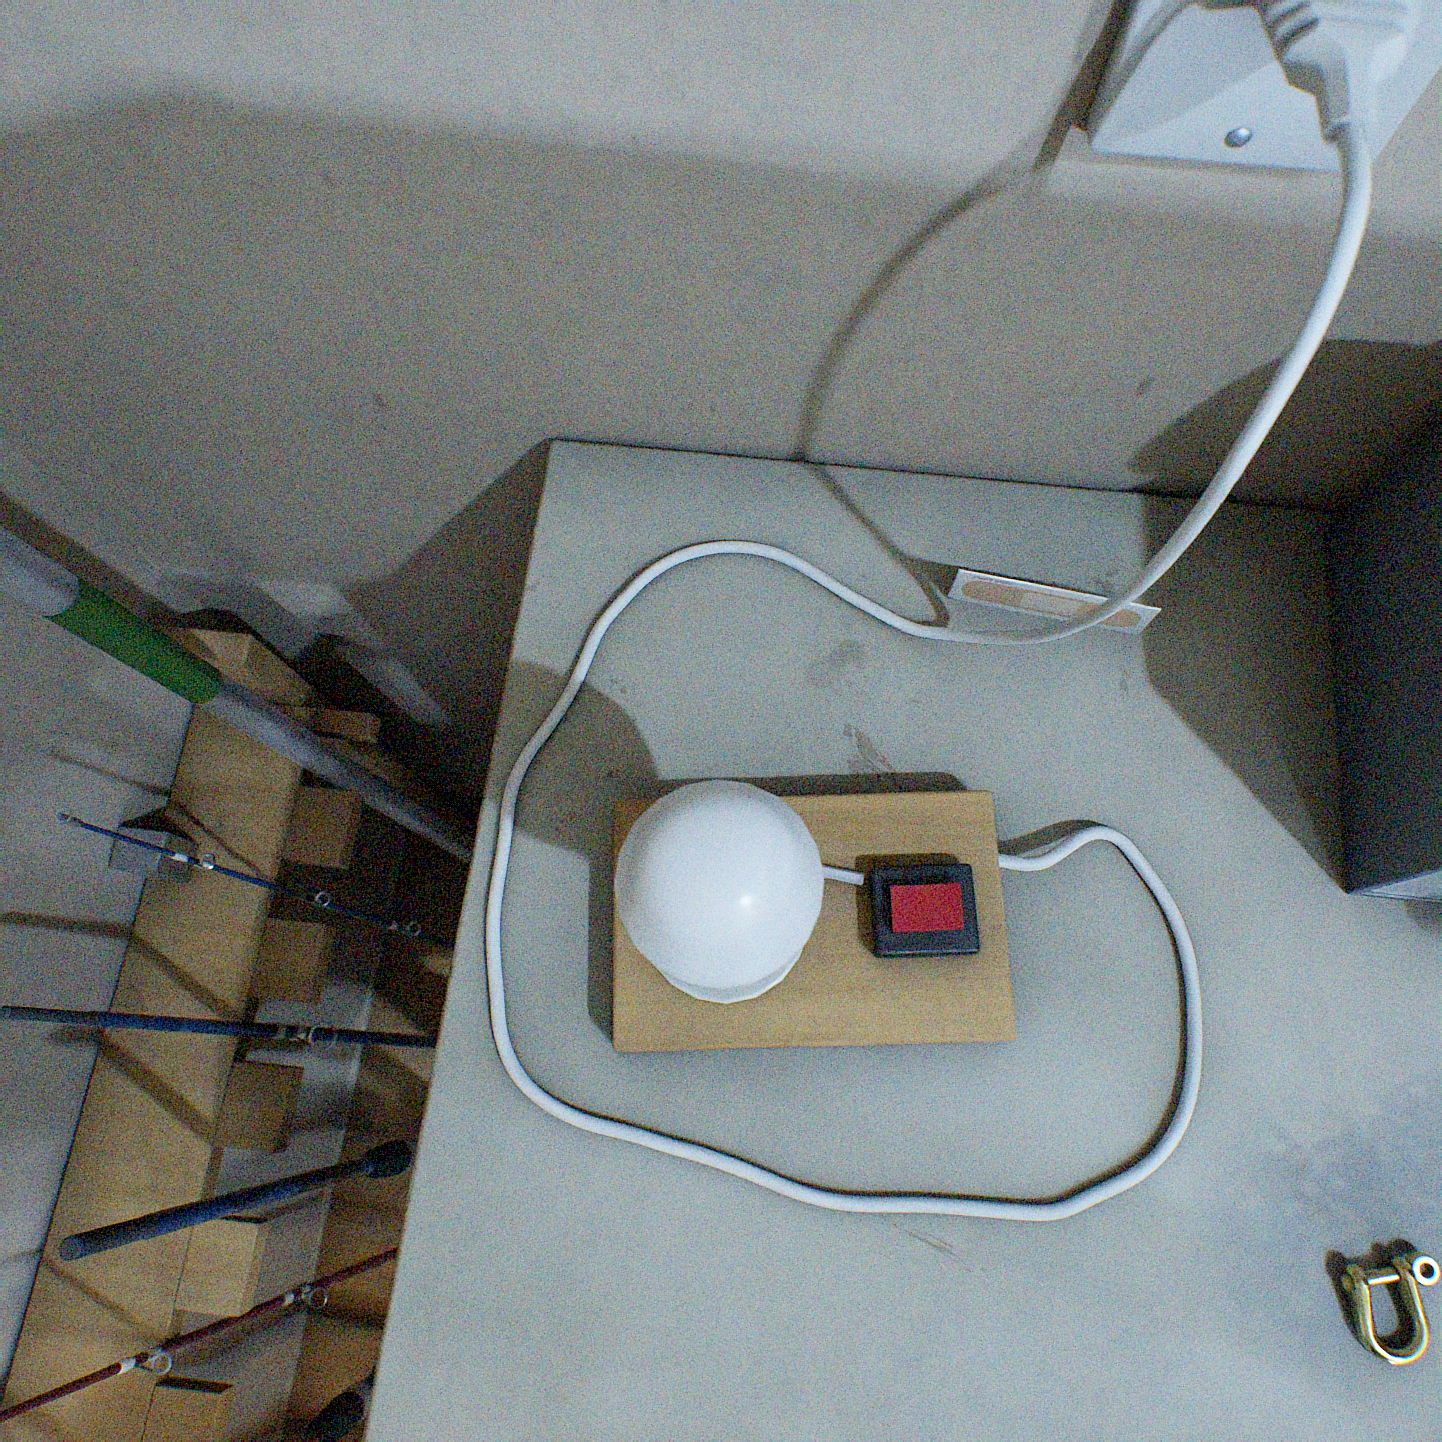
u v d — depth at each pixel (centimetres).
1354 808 41.4
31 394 50.0
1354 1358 36.8
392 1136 110.3
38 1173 63.4
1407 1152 38.7
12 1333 62.6
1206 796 42.7
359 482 54.8
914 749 43.3
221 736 73.2
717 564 45.9
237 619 76.6
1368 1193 38.3
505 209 35.5
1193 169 31.0
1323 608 45.1
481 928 41.3
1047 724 43.6
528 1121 39.2
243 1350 93.6
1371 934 41.0
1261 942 41.0
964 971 38.8
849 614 45.1
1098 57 28.0
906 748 43.3
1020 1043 39.9
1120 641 44.7
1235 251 33.8
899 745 43.4
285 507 58.5
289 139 33.6
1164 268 34.8
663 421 46.5
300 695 74.3
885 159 31.8
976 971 38.7
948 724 43.6
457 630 73.9
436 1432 36.3
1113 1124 39.0
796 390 43.3
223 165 34.9
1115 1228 38.0
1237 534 46.1
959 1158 38.7
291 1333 103.8
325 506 57.9
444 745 104.7
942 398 42.7
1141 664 44.4
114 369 47.2
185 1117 65.9
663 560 45.3
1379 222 32.1
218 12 29.5
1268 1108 39.2
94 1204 64.4
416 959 115.7
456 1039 40.1
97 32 30.5
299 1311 105.2
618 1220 38.2
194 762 72.6
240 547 64.3
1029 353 39.5
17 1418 61.1
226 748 72.9
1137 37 26.2
